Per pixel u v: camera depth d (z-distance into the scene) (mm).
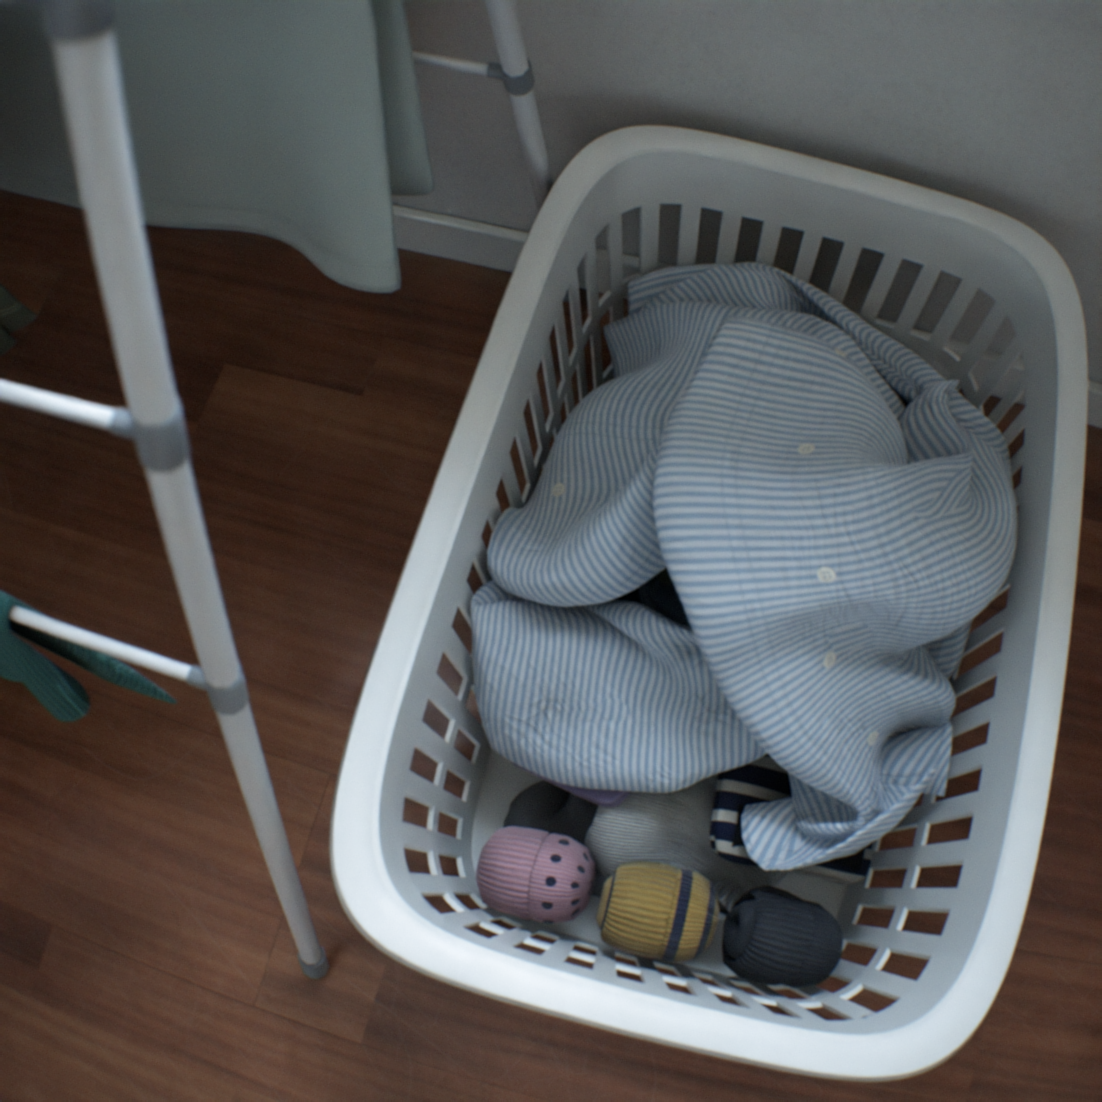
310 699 892
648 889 686
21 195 1113
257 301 1047
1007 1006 784
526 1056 779
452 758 759
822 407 660
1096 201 758
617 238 841
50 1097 756
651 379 756
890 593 622
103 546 947
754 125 809
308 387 1008
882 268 824
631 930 681
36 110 668
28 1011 784
